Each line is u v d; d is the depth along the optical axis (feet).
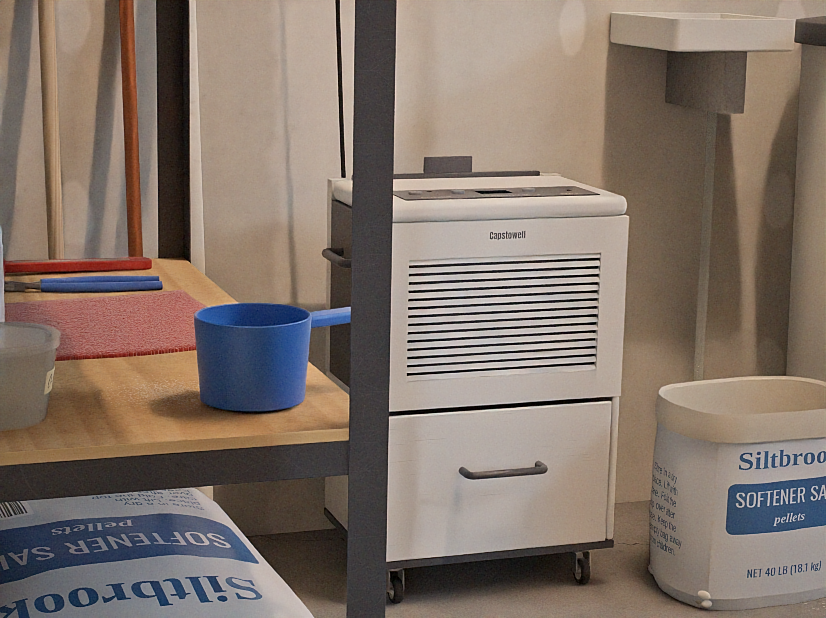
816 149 9.174
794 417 8.445
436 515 8.471
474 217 8.243
